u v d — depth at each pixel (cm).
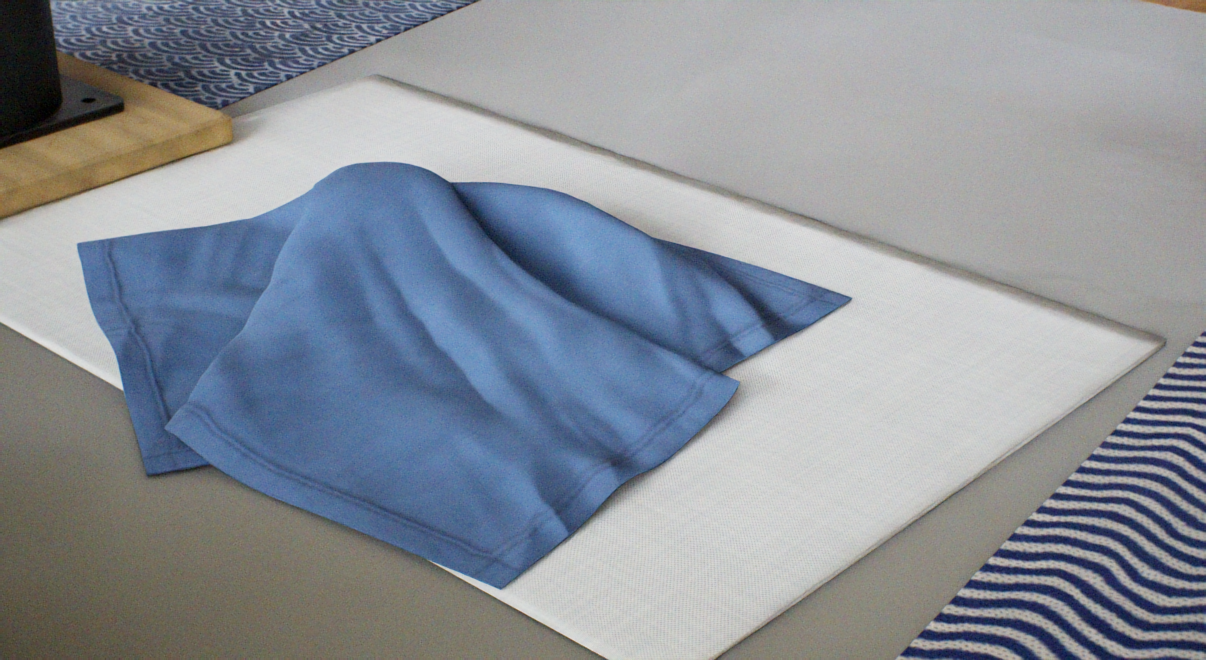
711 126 70.7
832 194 64.9
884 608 42.9
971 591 43.3
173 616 42.2
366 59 77.3
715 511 46.2
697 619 42.1
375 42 79.1
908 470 48.0
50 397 51.3
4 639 41.3
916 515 46.2
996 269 59.5
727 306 55.3
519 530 45.1
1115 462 48.7
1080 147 69.3
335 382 50.4
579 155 67.4
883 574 44.1
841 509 46.3
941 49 79.5
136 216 62.0
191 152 66.6
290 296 52.5
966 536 45.6
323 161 66.6
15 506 46.2
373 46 78.8
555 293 54.6
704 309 55.2
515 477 47.0
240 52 77.7
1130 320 56.4
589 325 52.9
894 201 64.4
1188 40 81.2
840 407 50.9
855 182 65.9
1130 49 79.9
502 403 50.6
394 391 50.2
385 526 45.3
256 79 74.6
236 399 49.1
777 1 85.3
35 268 58.3
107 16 82.0
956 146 69.2
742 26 81.9
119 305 55.2
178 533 45.3
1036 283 58.6
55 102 66.4
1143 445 49.5
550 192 58.7
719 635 41.6
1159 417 50.8
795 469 48.0
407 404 49.7
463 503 46.2
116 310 54.9
